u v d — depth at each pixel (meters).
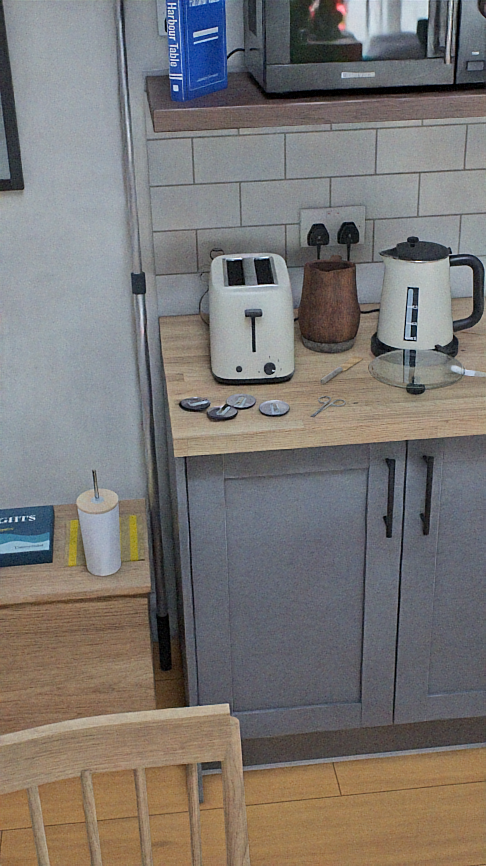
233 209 2.401
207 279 2.468
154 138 2.313
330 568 2.178
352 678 2.312
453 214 2.462
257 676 2.282
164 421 2.628
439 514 2.148
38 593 2.315
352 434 1.991
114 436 2.632
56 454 2.637
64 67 2.239
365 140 2.364
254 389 2.129
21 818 2.362
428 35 1.941
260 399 2.088
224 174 2.364
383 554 2.167
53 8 2.186
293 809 2.365
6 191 2.340
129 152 2.283
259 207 2.406
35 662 2.407
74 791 2.428
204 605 2.175
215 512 2.081
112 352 2.533
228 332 2.095
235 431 1.970
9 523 2.507
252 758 2.459
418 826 2.314
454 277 2.531
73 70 2.243
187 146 2.328
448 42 1.907
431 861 2.231
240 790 1.402
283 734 2.352
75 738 1.340
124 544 2.471
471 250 2.505
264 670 2.277
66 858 2.262
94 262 2.431
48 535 2.456
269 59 1.929
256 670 2.274
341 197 2.416
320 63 1.943
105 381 2.564
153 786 2.436
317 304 2.230
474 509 2.152
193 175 2.358
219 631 2.209
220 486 2.056
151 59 2.250
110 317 2.494
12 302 2.453
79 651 2.407
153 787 2.433
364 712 2.348
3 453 2.620
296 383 2.150
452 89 2.020
